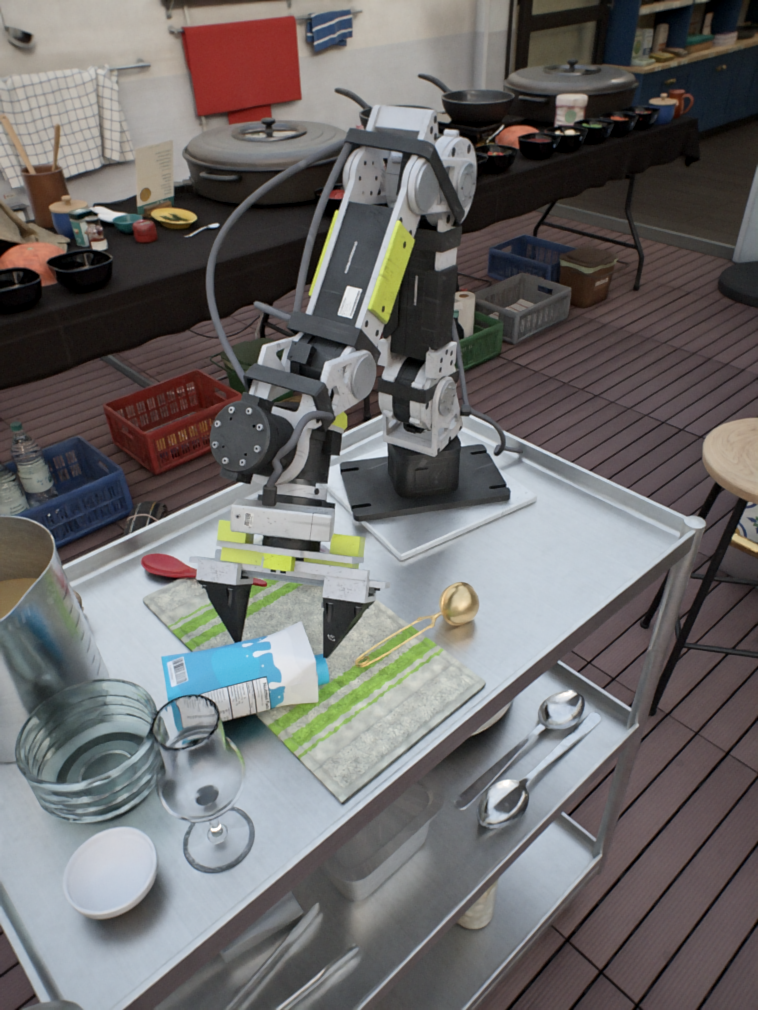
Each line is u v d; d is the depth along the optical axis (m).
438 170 0.722
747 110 6.587
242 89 3.830
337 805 0.667
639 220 4.788
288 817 0.659
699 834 1.610
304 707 0.744
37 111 3.275
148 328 2.121
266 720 0.733
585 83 3.298
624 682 1.927
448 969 1.256
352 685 0.764
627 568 0.902
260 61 3.835
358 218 0.725
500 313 3.424
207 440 2.771
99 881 0.615
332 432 0.723
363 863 0.910
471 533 0.958
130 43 3.476
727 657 1.988
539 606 0.854
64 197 2.310
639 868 1.555
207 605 0.859
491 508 0.982
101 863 0.622
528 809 1.068
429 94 4.737
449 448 0.956
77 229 2.261
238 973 0.910
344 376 0.706
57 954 0.577
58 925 0.593
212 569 0.746
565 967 1.413
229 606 0.752
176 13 3.552
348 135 0.724
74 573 0.894
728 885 1.528
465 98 3.362
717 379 3.163
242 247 2.267
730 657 1.988
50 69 3.311
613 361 3.311
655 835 1.621
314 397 0.664
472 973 1.251
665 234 4.573
